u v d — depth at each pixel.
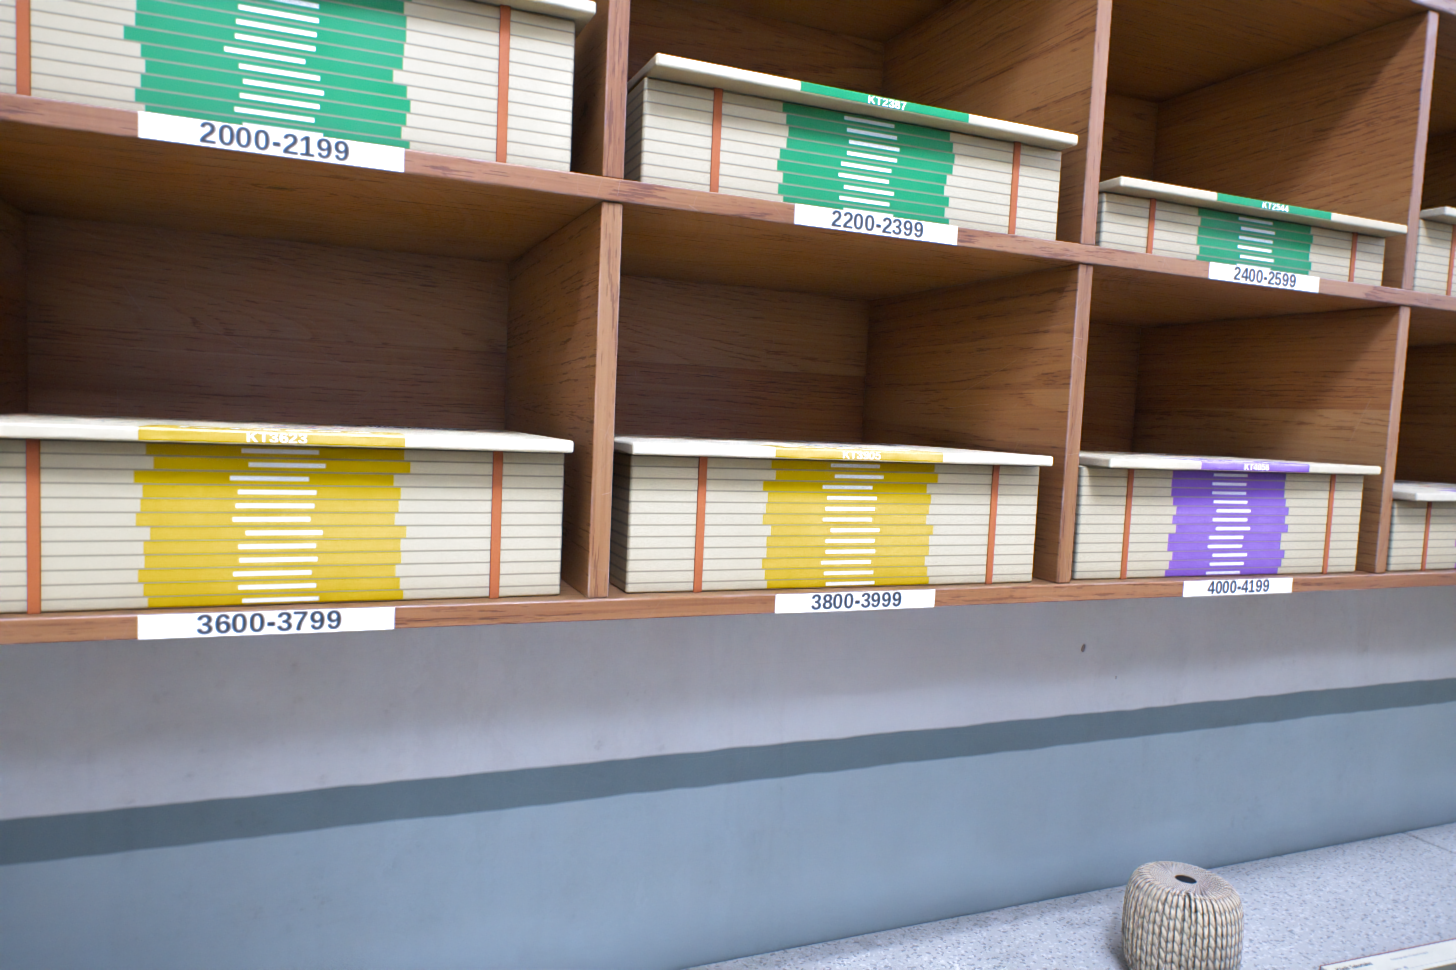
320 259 0.532
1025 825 0.778
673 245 0.486
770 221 0.416
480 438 0.374
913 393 0.615
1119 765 0.811
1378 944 0.740
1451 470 0.778
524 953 0.626
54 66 0.322
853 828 0.715
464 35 0.368
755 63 0.619
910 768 0.730
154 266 0.502
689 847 0.665
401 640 0.580
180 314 0.509
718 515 0.427
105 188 0.409
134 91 0.331
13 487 0.326
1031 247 0.469
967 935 0.726
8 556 0.327
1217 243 0.526
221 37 0.339
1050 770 0.783
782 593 0.434
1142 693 0.815
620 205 0.392
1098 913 0.768
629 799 0.645
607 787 0.639
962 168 0.459
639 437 0.482
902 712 0.723
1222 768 0.859
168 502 0.344
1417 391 0.803
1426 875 0.863
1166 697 0.826
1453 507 0.622
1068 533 0.495
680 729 0.655
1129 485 0.517
